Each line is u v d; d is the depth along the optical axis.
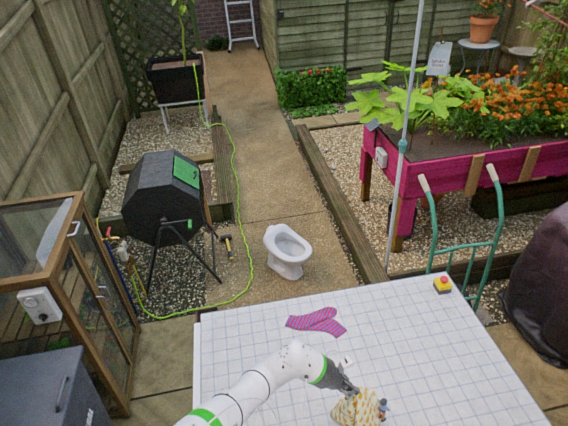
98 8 5.298
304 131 4.968
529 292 2.698
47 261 1.768
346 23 5.957
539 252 2.569
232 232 3.817
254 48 7.643
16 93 2.840
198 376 1.716
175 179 2.794
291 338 1.842
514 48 5.758
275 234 3.211
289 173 4.625
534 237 2.582
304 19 5.834
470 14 6.256
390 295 2.016
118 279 2.620
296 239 3.245
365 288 2.061
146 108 5.776
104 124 4.780
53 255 1.799
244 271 3.393
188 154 4.868
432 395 1.597
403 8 6.009
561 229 2.411
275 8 5.650
